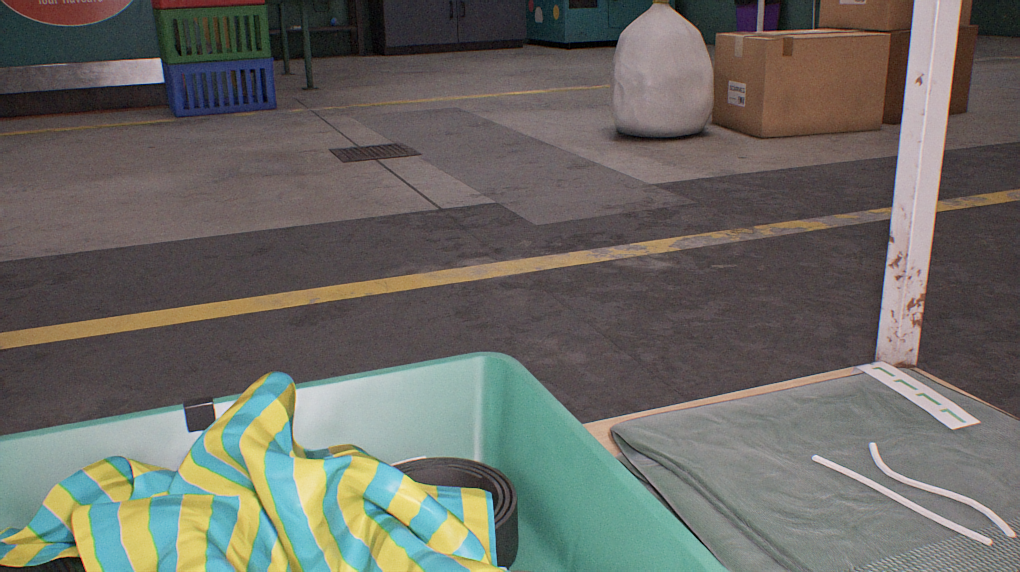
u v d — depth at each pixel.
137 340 1.216
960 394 0.653
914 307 0.754
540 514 0.544
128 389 1.066
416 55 5.986
